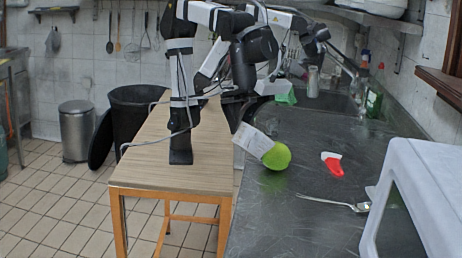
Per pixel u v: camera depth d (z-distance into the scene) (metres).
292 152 1.168
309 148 1.209
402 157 0.544
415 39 1.319
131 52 2.617
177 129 1.058
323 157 1.133
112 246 1.873
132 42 2.625
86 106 2.600
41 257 1.682
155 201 2.340
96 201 2.254
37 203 2.124
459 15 0.914
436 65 1.107
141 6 2.516
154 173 0.981
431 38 1.155
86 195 2.300
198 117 1.068
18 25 2.671
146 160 1.046
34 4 2.588
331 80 2.173
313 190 0.954
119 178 0.936
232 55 0.825
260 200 0.889
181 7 0.938
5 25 2.666
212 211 2.302
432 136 1.101
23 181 2.335
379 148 1.262
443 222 0.370
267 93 0.765
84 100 2.701
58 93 2.858
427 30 1.194
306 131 1.353
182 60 0.982
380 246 0.591
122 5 2.527
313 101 2.036
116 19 2.572
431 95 1.138
